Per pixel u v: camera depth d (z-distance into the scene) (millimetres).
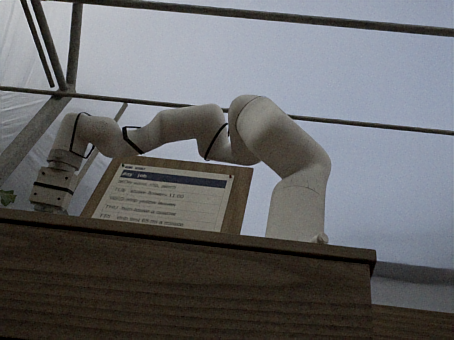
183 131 1108
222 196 1439
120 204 1392
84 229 576
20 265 531
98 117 1076
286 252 565
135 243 564
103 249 554
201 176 1504
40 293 505
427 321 1162
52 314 487
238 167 1549
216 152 1142
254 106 871
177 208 1392
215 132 1128
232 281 529
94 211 1369
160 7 1642
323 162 809
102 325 481
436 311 1186
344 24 1613
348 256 560
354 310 509
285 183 743
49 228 575
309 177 752
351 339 482
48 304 496
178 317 492
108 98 1839
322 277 539
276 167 801
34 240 559
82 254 547
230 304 507
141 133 1178
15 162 1594
